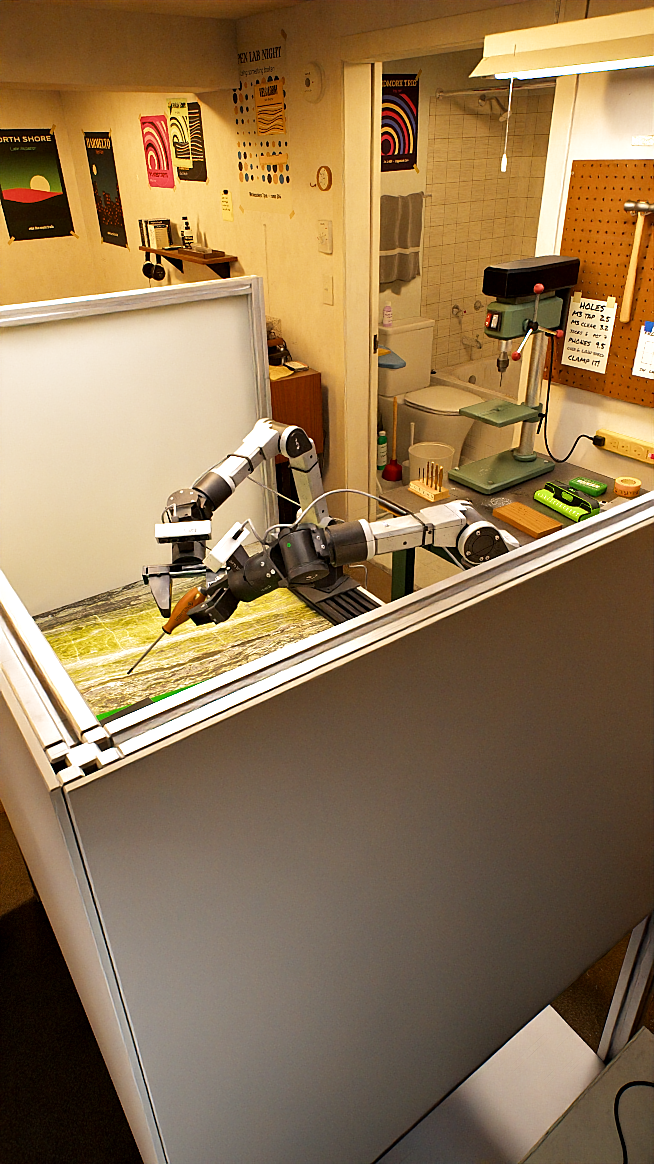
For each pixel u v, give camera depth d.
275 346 3.278
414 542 1.023
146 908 0.406
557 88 1.958
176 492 1.296
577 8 1.855
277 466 3.306
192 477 1.755
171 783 0.377
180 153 3.619
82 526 1.643
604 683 0.630
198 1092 0.516
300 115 2.822
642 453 2.070
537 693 0.568
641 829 0.846
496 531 1.024
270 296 3.385
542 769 0.629
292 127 2.882
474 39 2.112
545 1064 1.398
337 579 1.695
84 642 1.572
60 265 4.909
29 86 2.823
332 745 0.443
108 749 0.375
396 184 4.035
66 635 1.596
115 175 4.277
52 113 4.550
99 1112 1.556
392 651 0.440
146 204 4.087
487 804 0.596
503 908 0.704
